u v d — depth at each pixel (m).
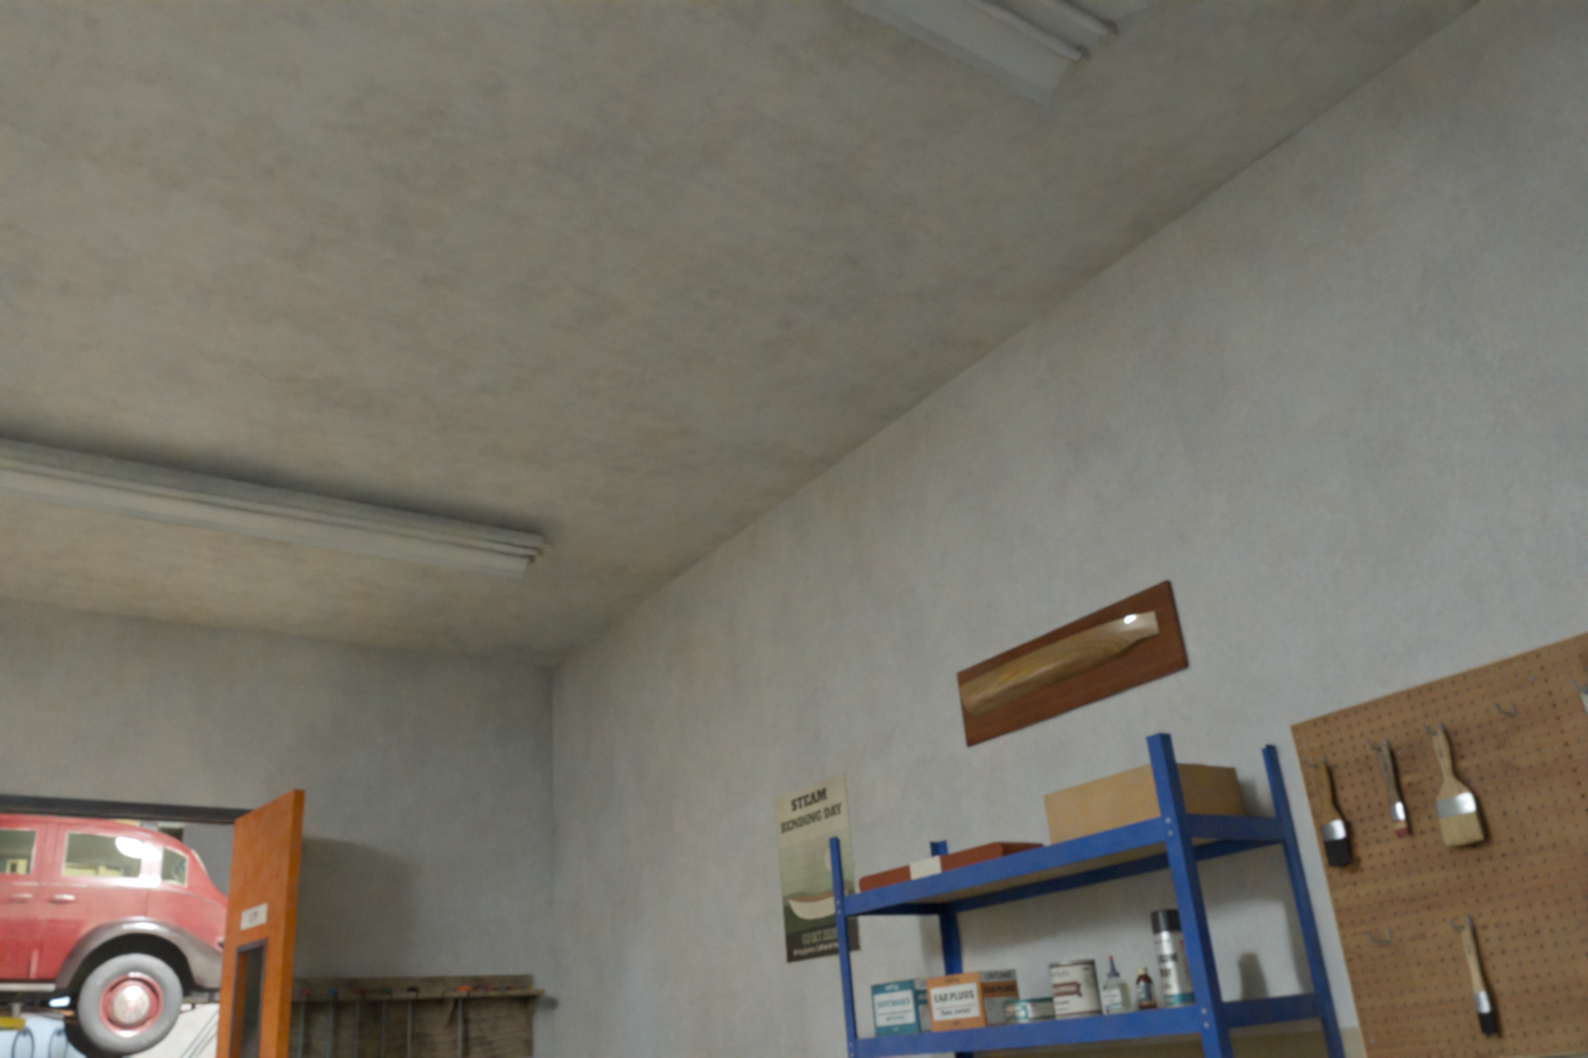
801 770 4.316
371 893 5.457
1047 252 3.353
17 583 4.889
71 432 3.818
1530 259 2.404
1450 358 2.522
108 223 2.917
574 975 5.598
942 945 3.488
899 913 3.428
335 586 5.180
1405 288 2.638
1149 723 3.047
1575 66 2.378
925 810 3.716
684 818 4.969
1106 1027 2.482
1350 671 2.603
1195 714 2.932
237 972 4.829
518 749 6.145
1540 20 2.455
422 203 2.961
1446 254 2.566
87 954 8.609
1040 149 2.955
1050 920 3.210
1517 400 2.385
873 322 3.616
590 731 5.892
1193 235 3.190
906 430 4.130
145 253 3.037
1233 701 2.846
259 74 2.528
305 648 5.718
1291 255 2.913
